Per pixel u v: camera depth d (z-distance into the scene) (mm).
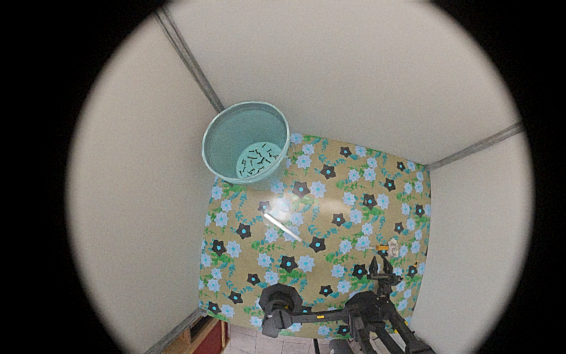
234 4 157
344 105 483
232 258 631
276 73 383
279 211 674
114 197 198
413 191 708
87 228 126
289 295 598
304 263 638
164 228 387
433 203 681
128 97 172
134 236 263
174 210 433
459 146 456
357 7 152
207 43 254
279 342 1162
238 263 629
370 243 659
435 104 329
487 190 342
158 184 346
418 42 178
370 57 270
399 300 608
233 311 584
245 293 605
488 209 330
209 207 666
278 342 1161
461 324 285
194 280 562
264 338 1165
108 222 182
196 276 581
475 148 386
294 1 160
